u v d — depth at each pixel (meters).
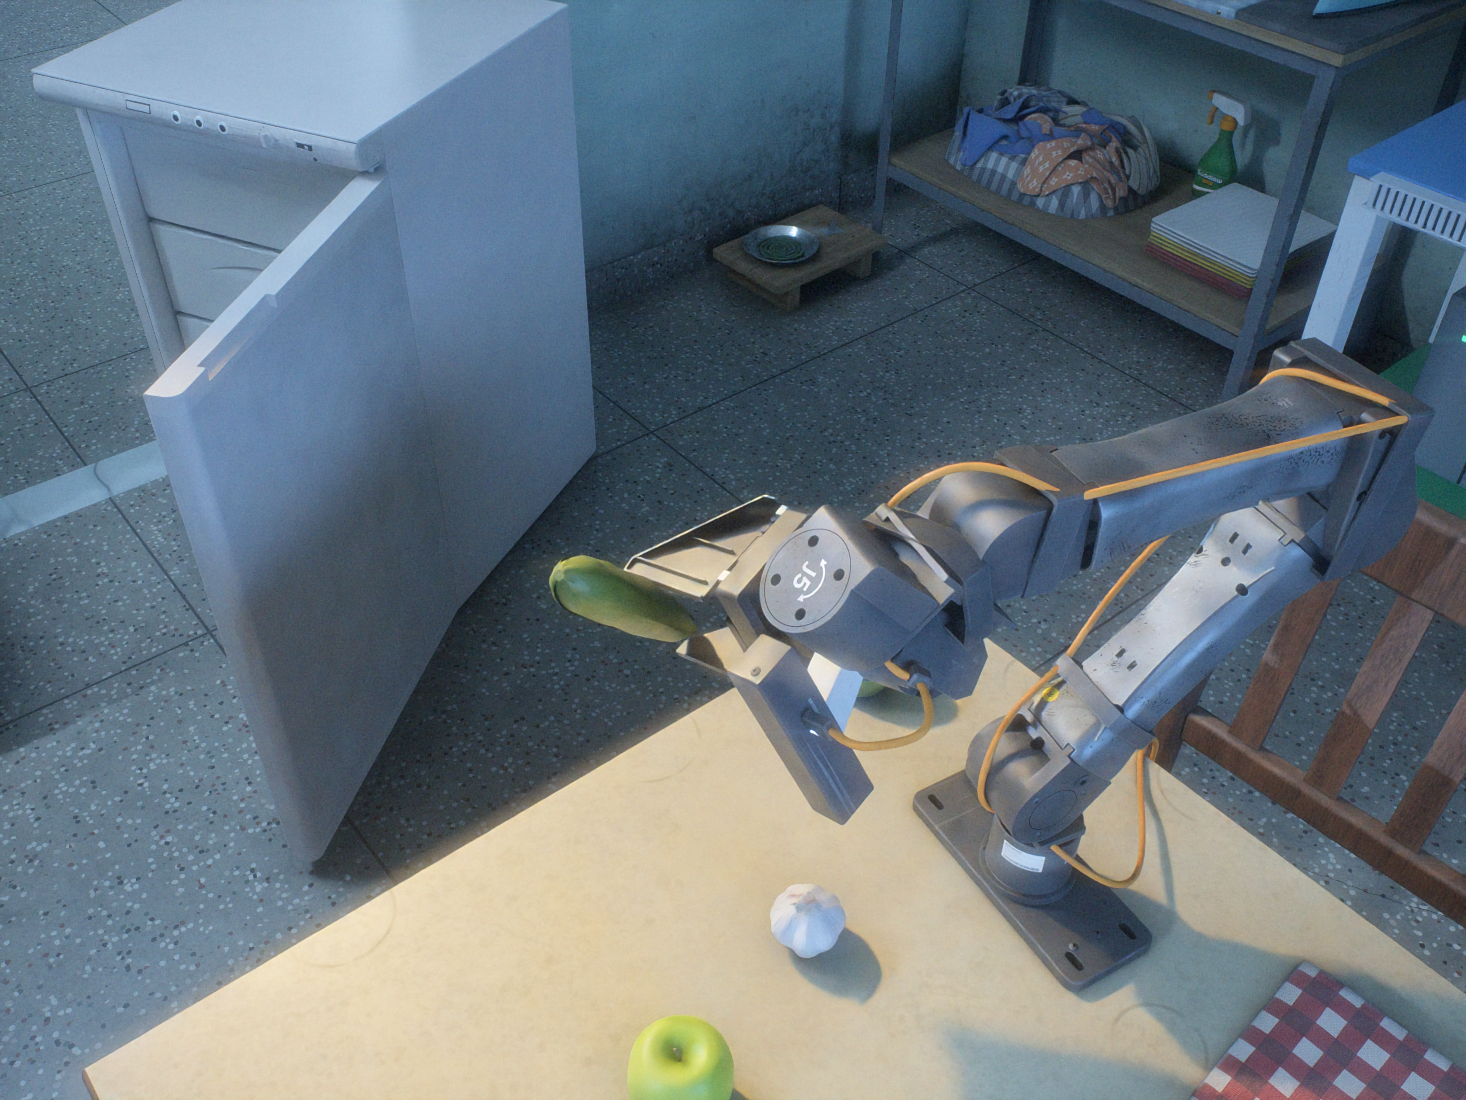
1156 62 2.955
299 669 1.709
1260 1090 0.862
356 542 1.816
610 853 1.003
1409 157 1.922
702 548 0.836
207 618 2.263
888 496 2.530
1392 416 0.763
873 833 1.019
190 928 1.813
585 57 2.670
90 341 2.900
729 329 2.966
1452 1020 0.908
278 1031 0.892
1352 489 0.790
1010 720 0.890
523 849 1.005
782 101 3.065
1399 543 1.134
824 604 0.682
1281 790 1.295
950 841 1.002
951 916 0.965
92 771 2.014
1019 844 0.933
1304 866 1.910
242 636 1.576
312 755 1.783
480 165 1.963
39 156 3.574
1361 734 1.225
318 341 1.627
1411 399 0.769
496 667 2.185
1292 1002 0.909
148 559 2.373
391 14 2.022
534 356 2.274
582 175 2.814
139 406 2.721
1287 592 0.851
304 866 1.890
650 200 2.965
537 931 0.952
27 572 2.344
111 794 1.982
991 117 2.967
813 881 0.986
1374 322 2.803
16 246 3.208
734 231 3.167
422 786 2.000
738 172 3.090
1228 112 2.742
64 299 3.029
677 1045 0.830
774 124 3.085
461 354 2.057
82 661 2.184
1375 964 0.940
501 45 1.934
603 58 2.698
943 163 3.001
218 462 1.451
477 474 2.203
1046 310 3.042
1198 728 1.341
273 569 1.604
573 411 2.469
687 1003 0.911
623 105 2.788
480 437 2.179
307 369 1.611
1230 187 2.771
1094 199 2.800
